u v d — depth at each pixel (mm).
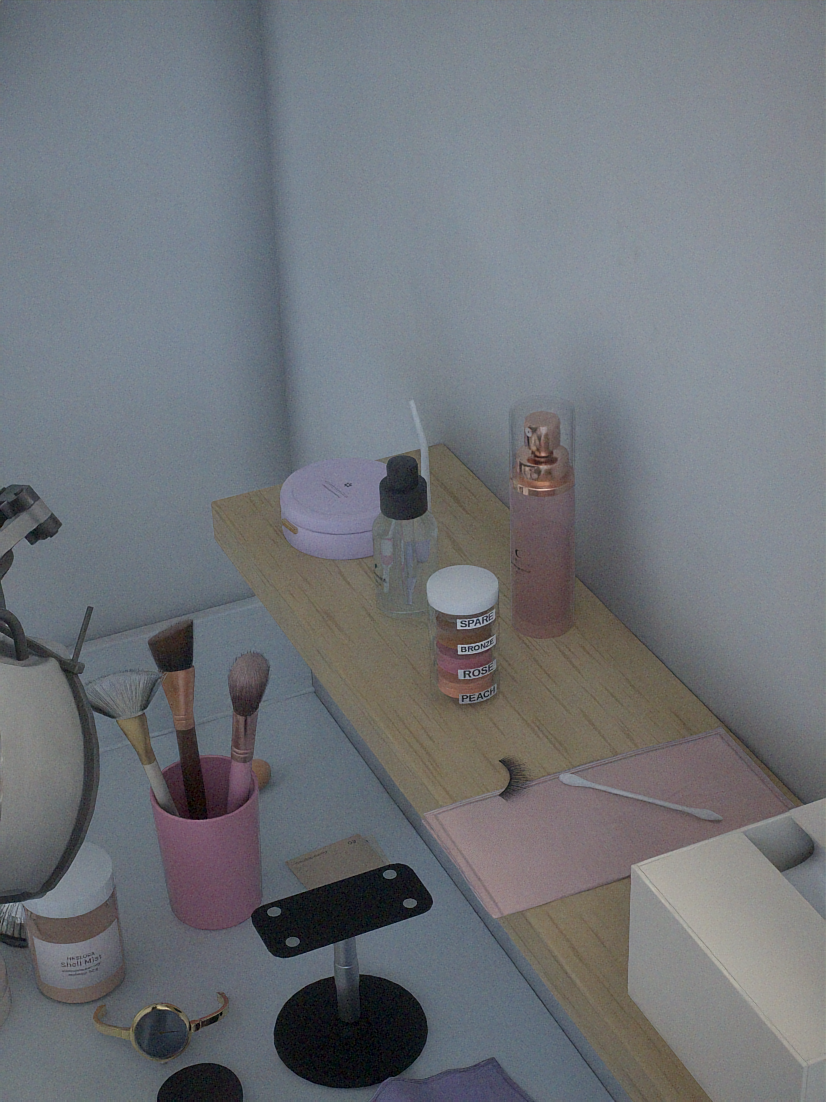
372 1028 1247
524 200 1021
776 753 925
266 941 1182
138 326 1371
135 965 1314
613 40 900
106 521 1430
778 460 861
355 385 1309
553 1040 1247
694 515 940
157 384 1397
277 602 1078
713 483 917
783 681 903
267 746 1501
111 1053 1250
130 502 1431
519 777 935
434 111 1093
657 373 939
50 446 1385
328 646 1027
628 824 901
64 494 1407
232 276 1382
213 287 1380
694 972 755
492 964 1304
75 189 1307
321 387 1370
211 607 1500
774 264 826
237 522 1130
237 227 1367
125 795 1459
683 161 871
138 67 1287
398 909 1200
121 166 1313
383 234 1203
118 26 1269
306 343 1376
